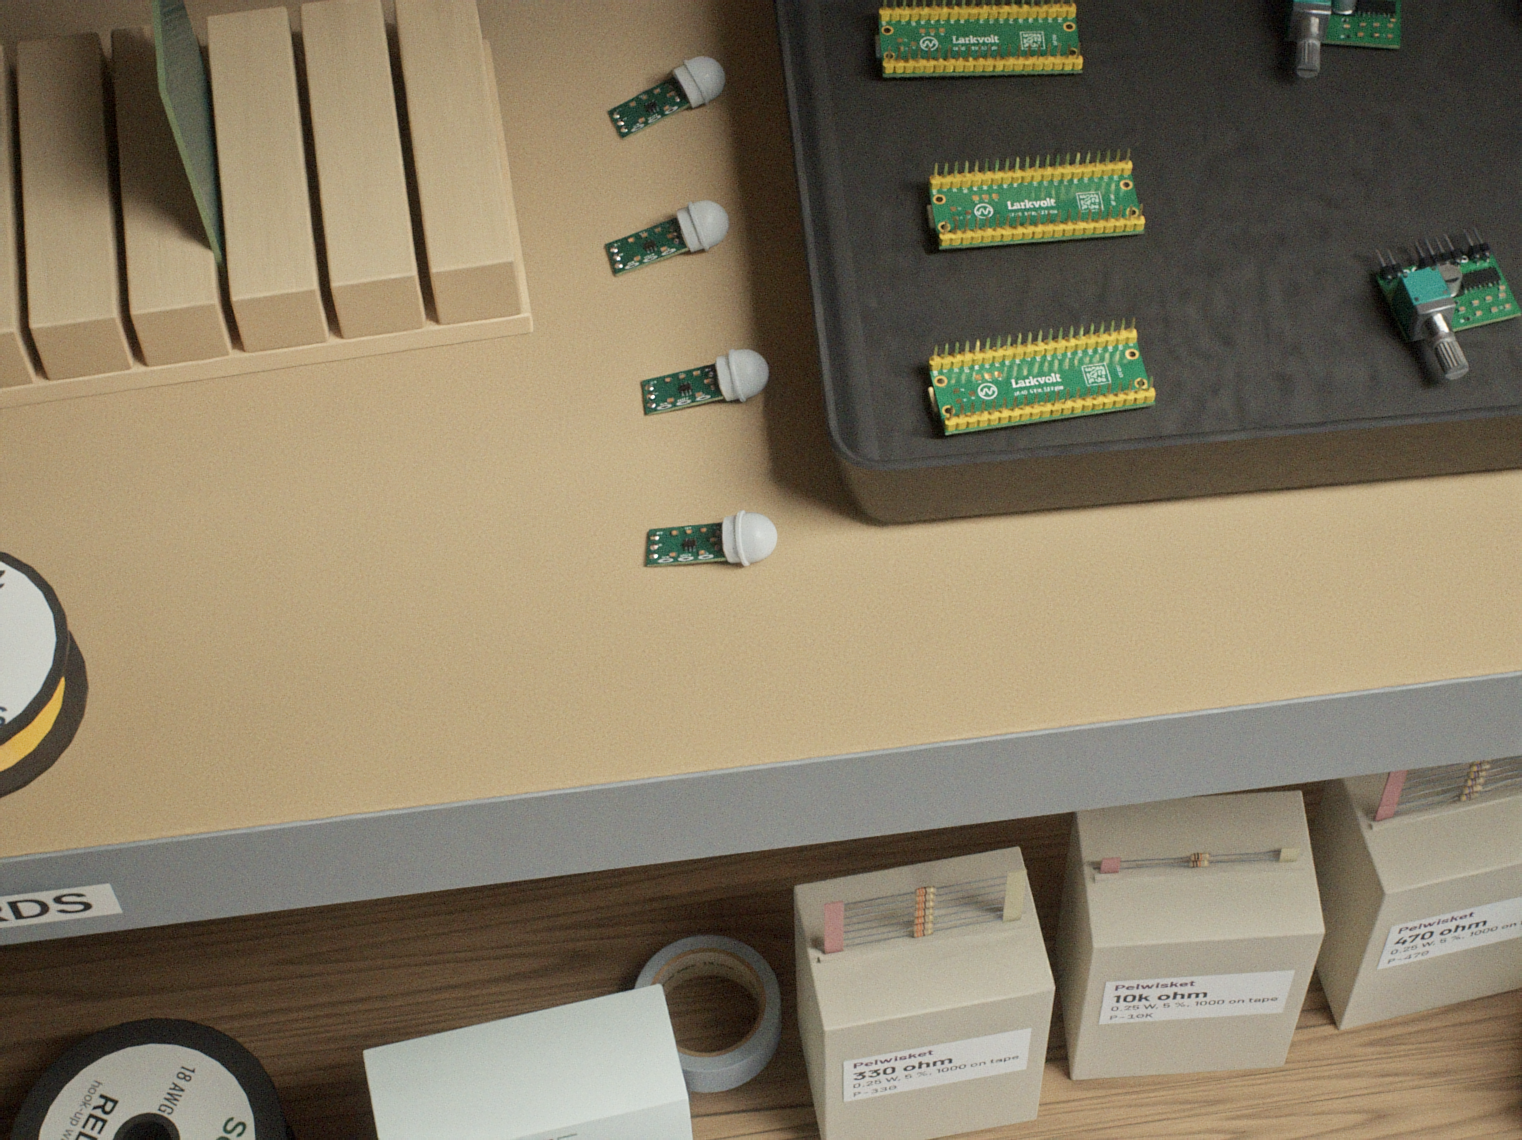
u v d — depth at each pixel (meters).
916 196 0.773
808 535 0.724
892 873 1.000
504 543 0.724
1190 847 1.004
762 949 1.107
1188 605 0.713
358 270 0.729
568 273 0.765
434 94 0.757
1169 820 1.009
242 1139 1.022
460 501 0.730
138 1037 1.042
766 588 0.717
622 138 0.788
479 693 0.703
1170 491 0.718
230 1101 1.029
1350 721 0.712
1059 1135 1.069
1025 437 0.735
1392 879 0.997
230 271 0.729
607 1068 0.955
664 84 0.791
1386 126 0.783
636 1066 0.955
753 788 0.701
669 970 1.085
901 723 0.697
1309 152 0.779
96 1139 1.023
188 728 0.699
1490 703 0.714
